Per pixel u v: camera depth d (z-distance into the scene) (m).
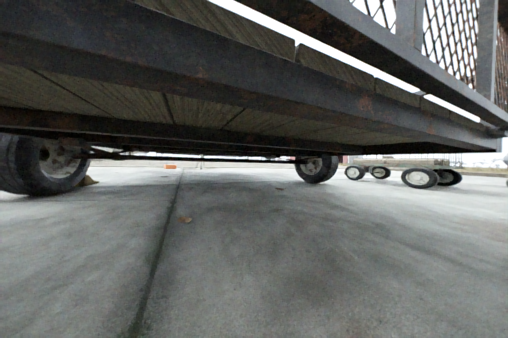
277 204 0.739
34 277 0.257
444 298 0.241
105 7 0.106
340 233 0.454
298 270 0.293
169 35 0.123
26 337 0.173
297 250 0.360
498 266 0.324
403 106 0.276
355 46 0.169
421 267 0.313
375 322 0.201
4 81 0.248
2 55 0.108
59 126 0.418
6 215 0.509
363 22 0.153
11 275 0.260
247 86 0.151
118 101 0.322
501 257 0.357
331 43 0.166
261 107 0.196
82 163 0.979
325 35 0.156
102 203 0.669
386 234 0.457
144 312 0.205
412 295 0.245
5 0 0.088
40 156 0.822
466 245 0.407
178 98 0.295
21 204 0.623
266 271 0.288
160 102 0.320
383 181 1.903
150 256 0.321
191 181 1.397
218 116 0.410
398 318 0.207
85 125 0.440
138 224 0.471
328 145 0.849
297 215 0.596
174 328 0.187
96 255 0.319
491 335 0.190
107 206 0.631
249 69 0.151
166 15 0.121
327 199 0.871
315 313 0.211
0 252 0.319
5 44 0.097
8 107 0.381
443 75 0.237
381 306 0.224
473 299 0.241
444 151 0.665
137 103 0.330
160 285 0.249
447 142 0.431
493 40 0.352
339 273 0.289
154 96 0.289
